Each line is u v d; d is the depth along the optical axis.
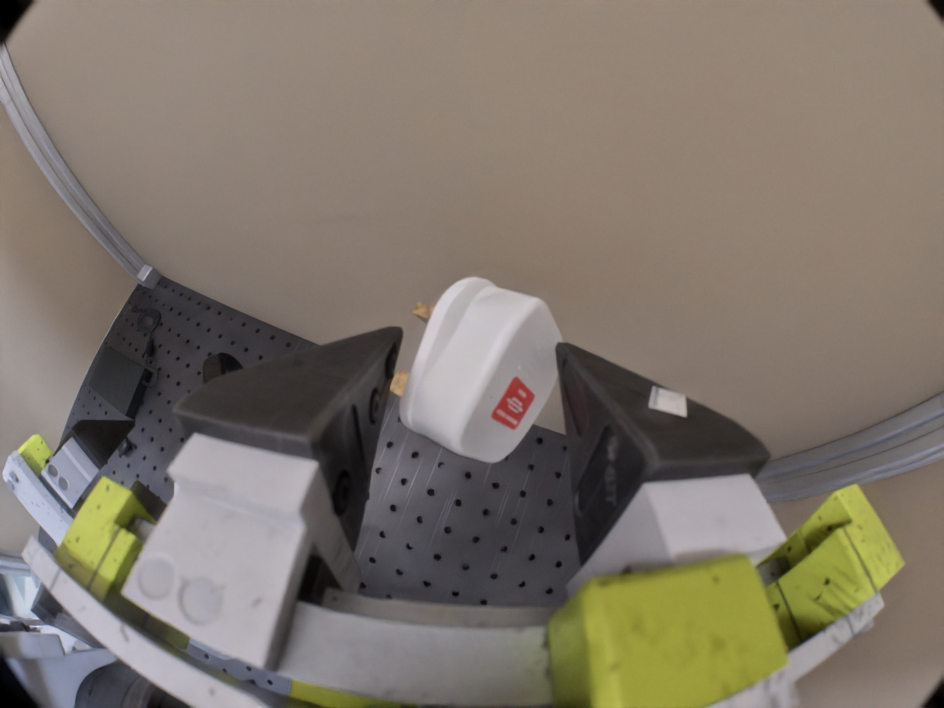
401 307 0.201
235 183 0.139
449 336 0.088
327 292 0.218
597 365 0.080
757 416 0.162
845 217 0.055
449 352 0.086
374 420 0.070
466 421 0.077
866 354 0.085
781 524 0.188
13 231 0.116
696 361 0.144
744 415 0.167
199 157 0.126
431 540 0.264
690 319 0.122
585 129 0.076
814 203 0.059
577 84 0.066
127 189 0.176
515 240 0.123
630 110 0.066
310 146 0.108
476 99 0.078
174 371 0.313
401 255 0.155
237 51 0.070
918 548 0.054
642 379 0.073
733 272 0.094
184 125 0.105
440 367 0.085
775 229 0.073
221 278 0.276
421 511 0.275
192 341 0.332
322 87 0.083
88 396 0.281
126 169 0.149
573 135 0.079
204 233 0.203
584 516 0.062
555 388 0.226
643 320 0.135
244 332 0.342
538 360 0.094
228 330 0.342
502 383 0.082
